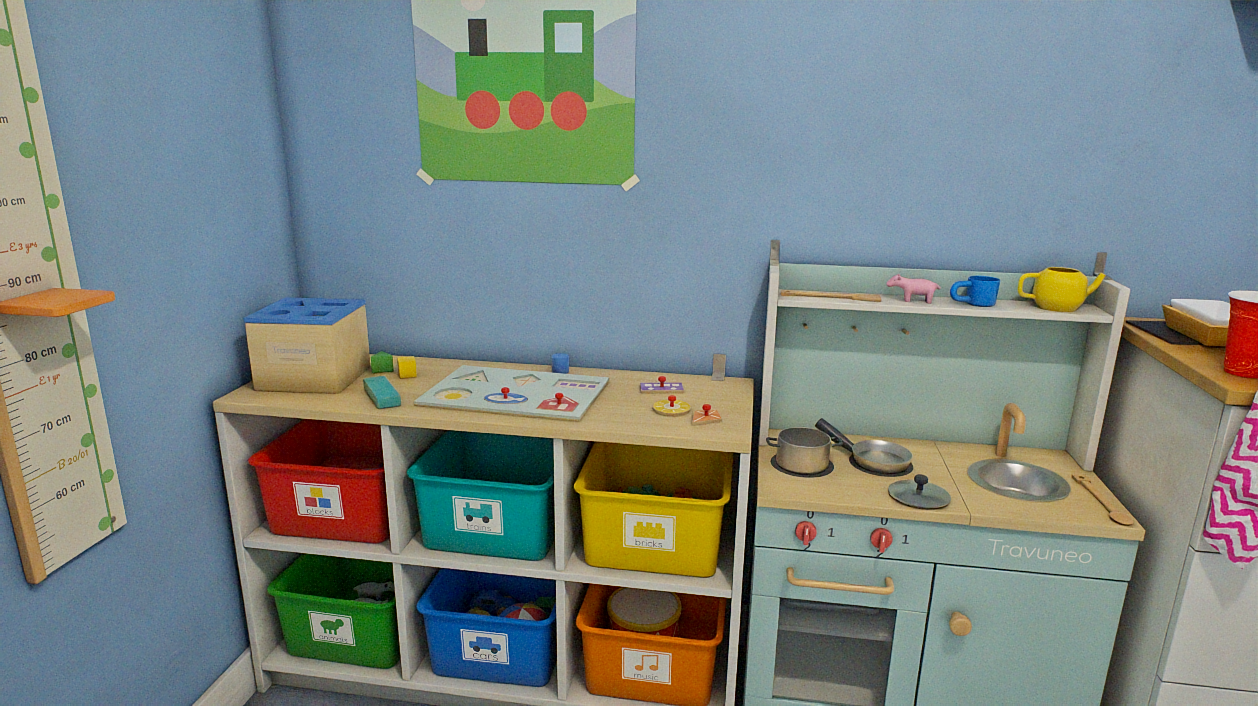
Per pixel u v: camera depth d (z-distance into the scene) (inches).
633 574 55.16
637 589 65.65
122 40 46.79
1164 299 56.00
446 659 60.17
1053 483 54.40
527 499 54.75
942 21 53.11
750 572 60.31
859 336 59.22
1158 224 54.64
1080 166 54.36
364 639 60.78
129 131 47.72
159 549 52.32
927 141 55.44
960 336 58.04
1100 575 49.71
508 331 64.66
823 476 54.51
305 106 61.84
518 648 58.79
